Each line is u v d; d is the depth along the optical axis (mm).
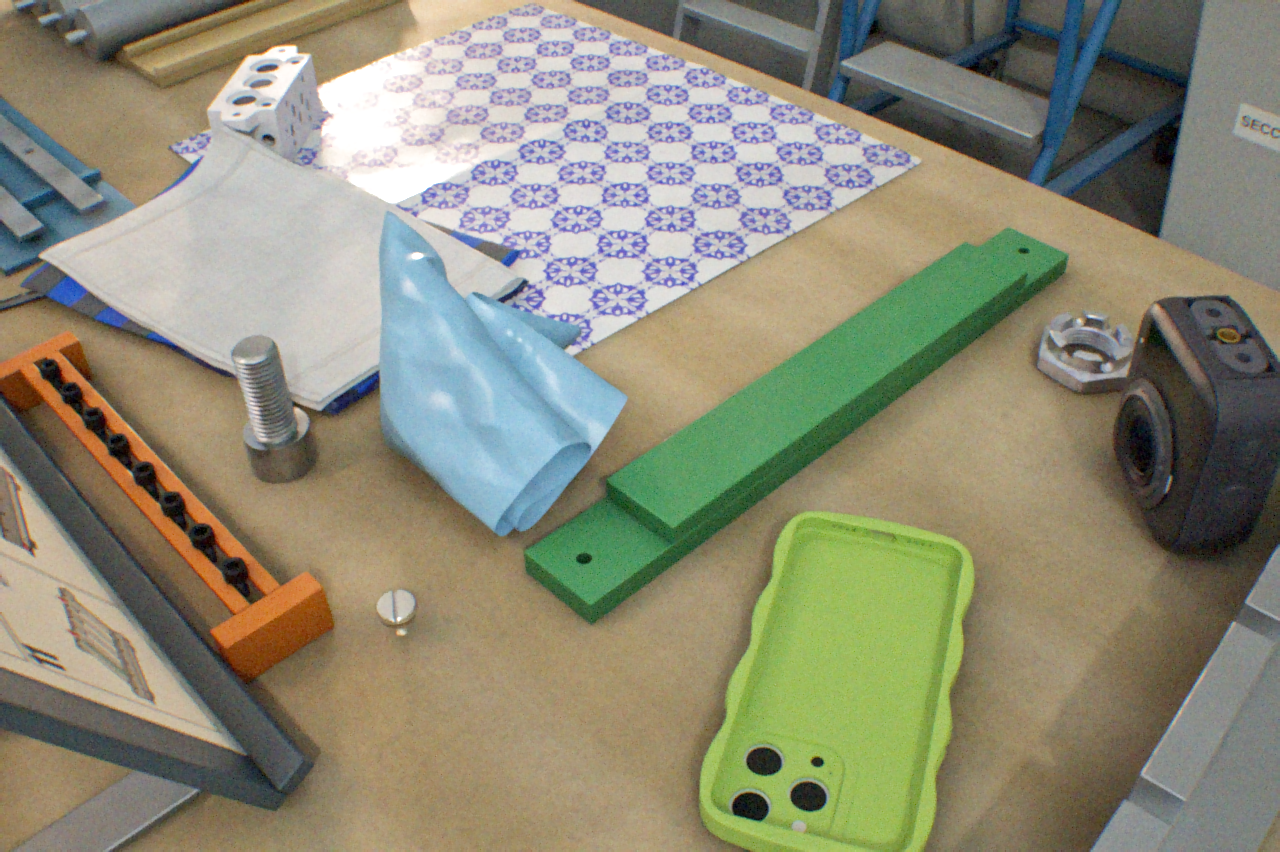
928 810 393
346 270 646
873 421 564
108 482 545
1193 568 489
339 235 671
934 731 416
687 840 404
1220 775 409
